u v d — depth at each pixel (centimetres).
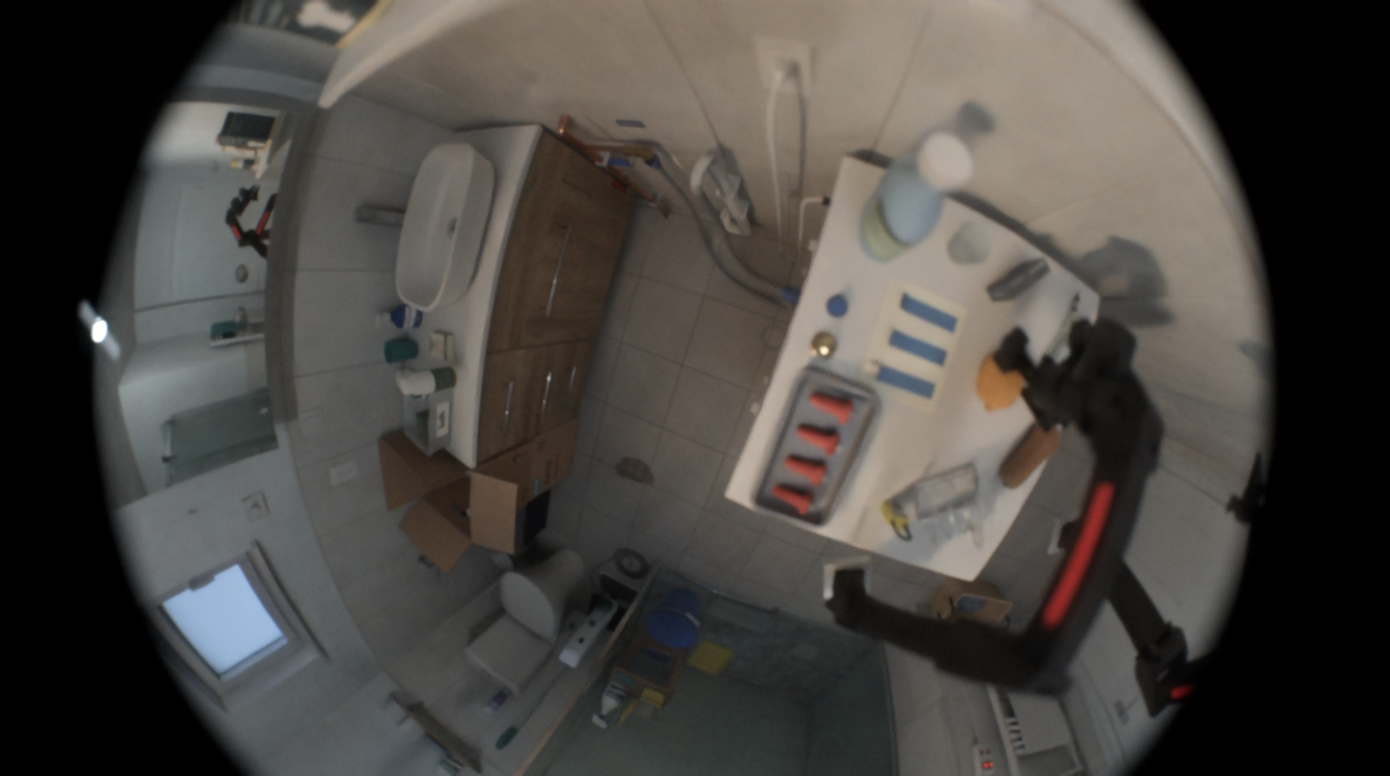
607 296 149.9
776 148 56.4
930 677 88.0
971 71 17.2
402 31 9.9
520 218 78.9
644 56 35.8
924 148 19.8
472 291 81.0
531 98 53.8
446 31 26.5
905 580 131.2
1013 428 40.7
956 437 44.4
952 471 45.3
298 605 55.6
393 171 64.9
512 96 52.9
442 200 76.6
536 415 119.1
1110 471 13.1
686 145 67.9
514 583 143.0
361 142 50.6
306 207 44.6
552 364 120.3
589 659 164.9
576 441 168.9
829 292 47.1
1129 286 24.8
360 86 36.9
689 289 138.7
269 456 50.3
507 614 159.9
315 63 20.7
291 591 53.8
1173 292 14.5
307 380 61.0
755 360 136.1
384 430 94.4
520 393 108.0
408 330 93.7
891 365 45.9
